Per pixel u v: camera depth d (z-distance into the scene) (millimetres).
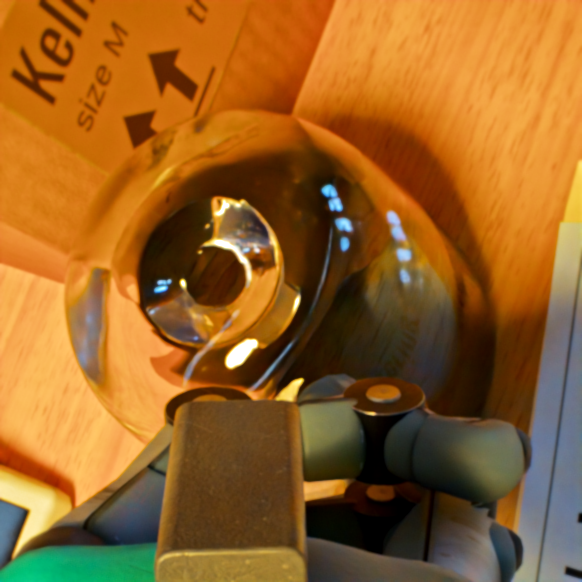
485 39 342
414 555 188
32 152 288
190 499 120
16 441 392
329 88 364
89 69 295
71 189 302
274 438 130
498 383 319
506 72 337
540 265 321
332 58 366
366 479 200
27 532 365
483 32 343
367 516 203
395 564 154
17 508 366
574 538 299
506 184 330
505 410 317
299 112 367
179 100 324
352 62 362
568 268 314
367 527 204
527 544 304
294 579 114
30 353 397
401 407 195
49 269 362
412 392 200
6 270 410
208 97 334
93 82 297
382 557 154
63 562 149
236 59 339
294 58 361
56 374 390
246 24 338
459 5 349
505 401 317
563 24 332
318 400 196
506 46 339
